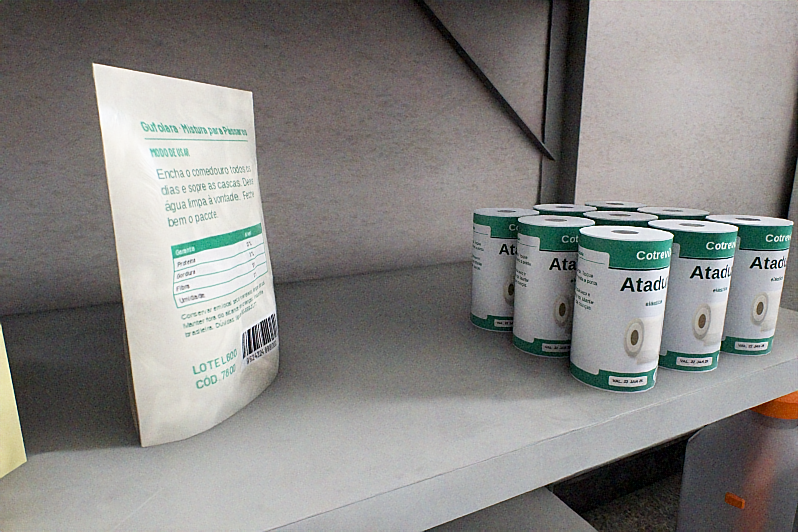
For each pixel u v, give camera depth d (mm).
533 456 274
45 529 210
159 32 495
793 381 386
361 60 590
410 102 628
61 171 483
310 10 553
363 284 585
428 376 350
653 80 805
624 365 322
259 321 327
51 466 252
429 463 254
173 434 272
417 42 616
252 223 323
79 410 305
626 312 314
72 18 463
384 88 609
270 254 588
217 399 285
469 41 647
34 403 314
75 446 268
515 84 691
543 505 806
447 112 653
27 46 453
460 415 299
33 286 491
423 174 656
